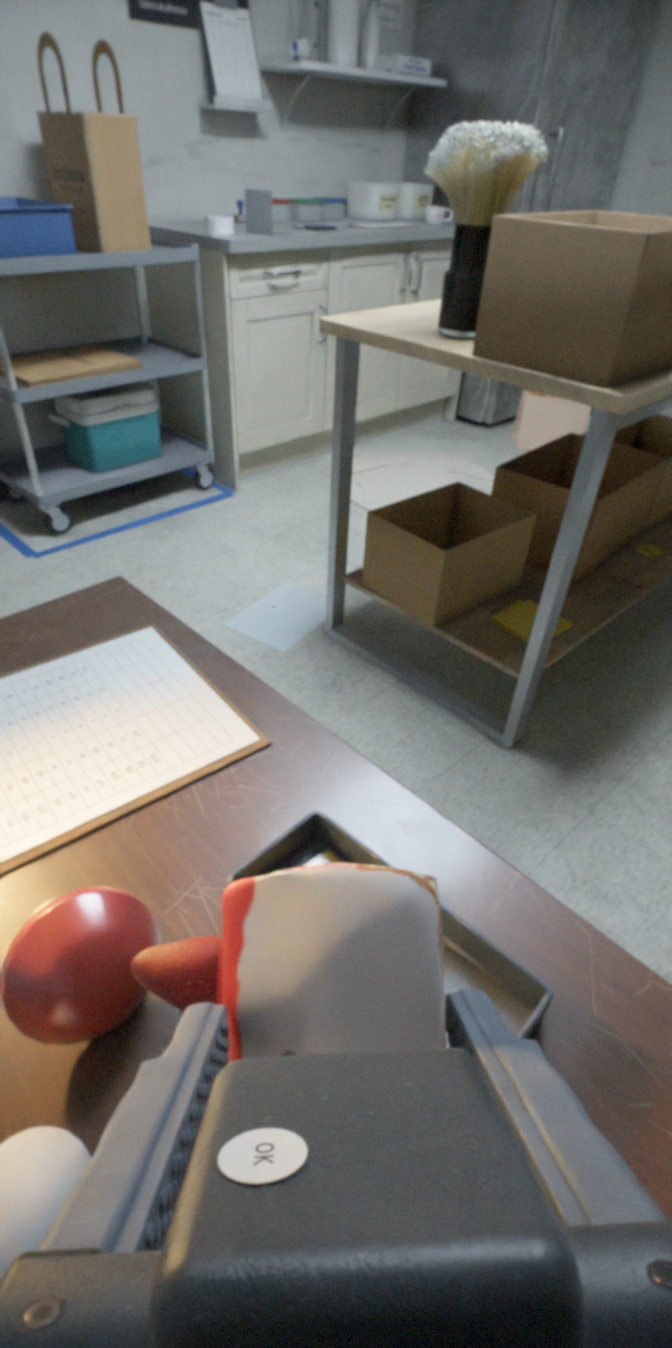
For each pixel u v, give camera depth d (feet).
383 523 5.635
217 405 8.809
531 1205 0.174
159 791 1.767
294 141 9.312
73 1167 0.990
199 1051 0.507
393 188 9.766
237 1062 0.260
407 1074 0.244
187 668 2.173
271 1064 0.256
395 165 10.644
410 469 10.113
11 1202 0.922
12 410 8.461
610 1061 1.292
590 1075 1.271
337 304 8.982
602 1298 0.228
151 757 1.856
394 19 9.451
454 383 11.505
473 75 9.451
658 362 4.021
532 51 8.812
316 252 8.372
